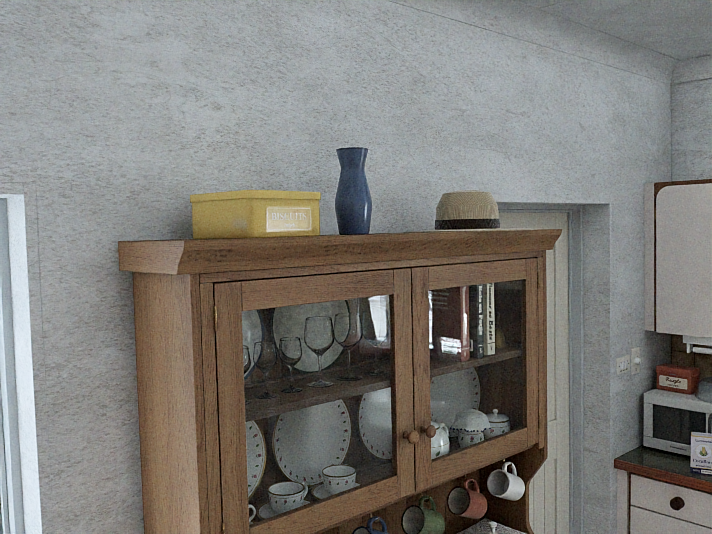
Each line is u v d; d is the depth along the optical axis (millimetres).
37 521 1423
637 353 3159
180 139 1598
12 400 1483
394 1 2054
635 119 3110
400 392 1699
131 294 1527
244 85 1712
